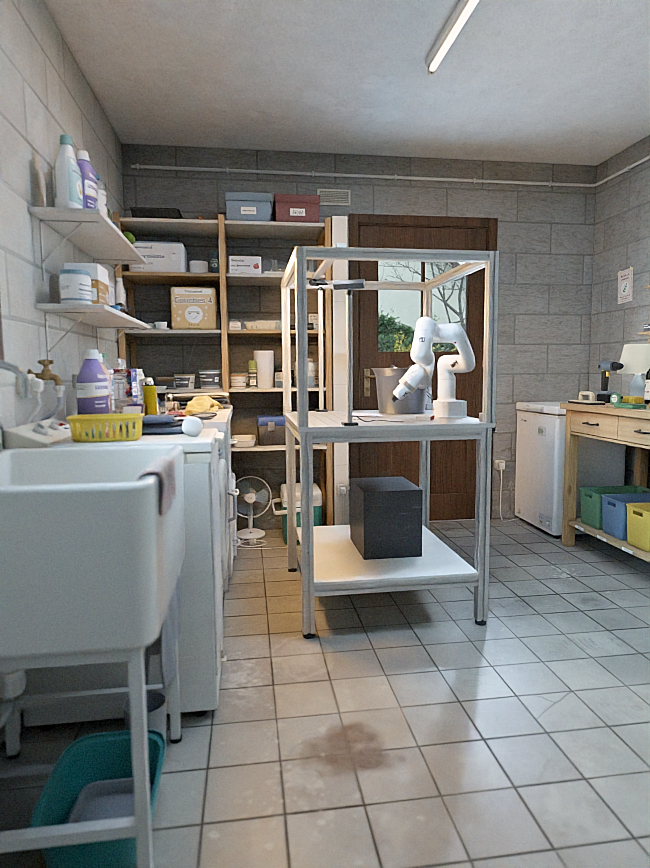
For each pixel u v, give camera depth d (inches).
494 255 91.32
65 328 94.91
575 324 164.49
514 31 96.35
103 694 65.60
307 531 91.80
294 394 154.83
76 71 104.78
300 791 59.50
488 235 158.09
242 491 155.41
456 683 79.70
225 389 136.94
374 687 78.85
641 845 52.43
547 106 124.05
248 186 147.76
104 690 66.18
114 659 44.88
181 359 149.68
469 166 155.52
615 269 153.74
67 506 42.17
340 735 68.52
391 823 55.21
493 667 83.91
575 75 111.00
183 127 133.29
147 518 43.68
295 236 146.77
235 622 99.56
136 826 46.50
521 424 161.04
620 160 150.68
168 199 145.30
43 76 87.08
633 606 104.93
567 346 164.78
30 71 81.65
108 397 85.39
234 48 100.78
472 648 89.64
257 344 152.15
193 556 69.55
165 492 48.29
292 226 136.54
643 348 132.53
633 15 92.23
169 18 92.06
